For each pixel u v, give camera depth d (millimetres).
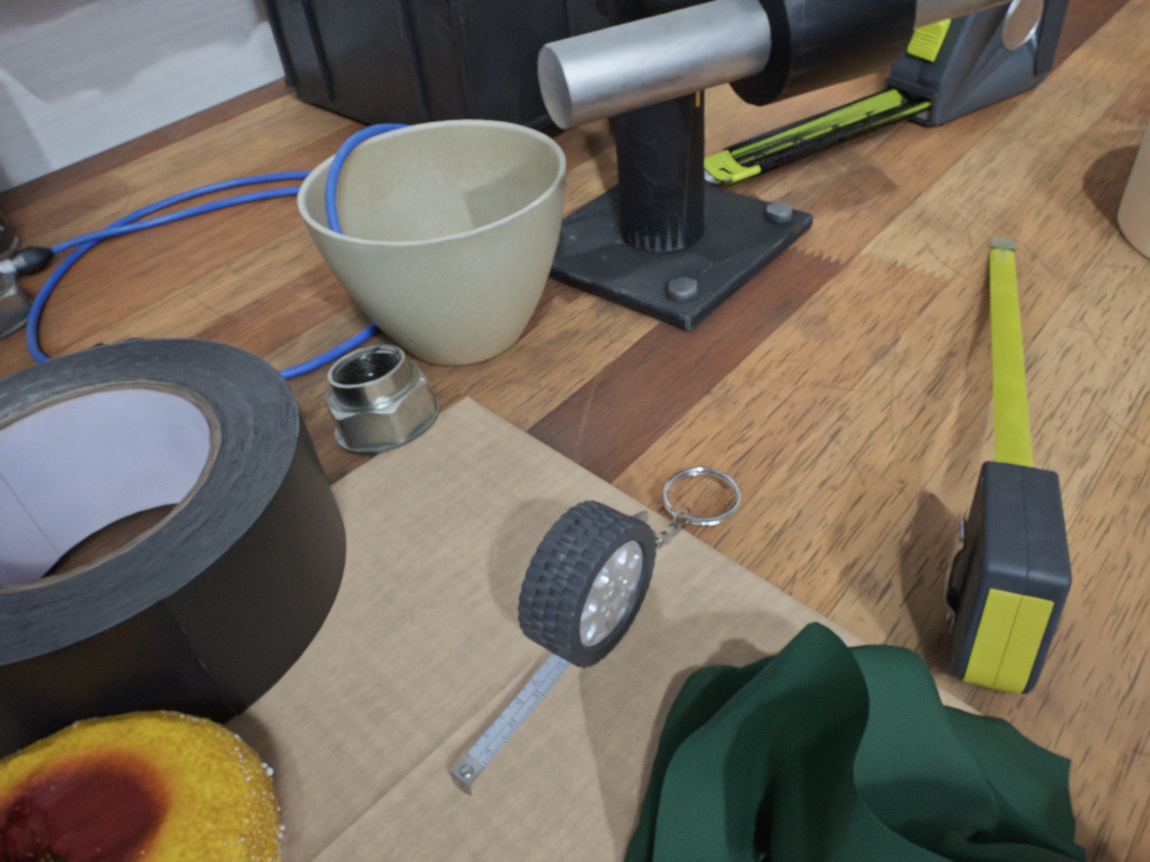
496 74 464
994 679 214
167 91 606
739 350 348
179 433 281
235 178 515
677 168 368
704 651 241
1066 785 208
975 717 214
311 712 239
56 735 207
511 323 341
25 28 530
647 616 252
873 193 432
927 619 248
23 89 541
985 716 217
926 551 266
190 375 273
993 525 211
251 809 188
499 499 292
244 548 221
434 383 351
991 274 361
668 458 306
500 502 291
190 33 603
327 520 263
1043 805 194
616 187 444
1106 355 325
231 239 459
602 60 234
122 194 513
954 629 230
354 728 234
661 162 365
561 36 485
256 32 638
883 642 244
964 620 214
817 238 405
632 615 246
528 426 326
